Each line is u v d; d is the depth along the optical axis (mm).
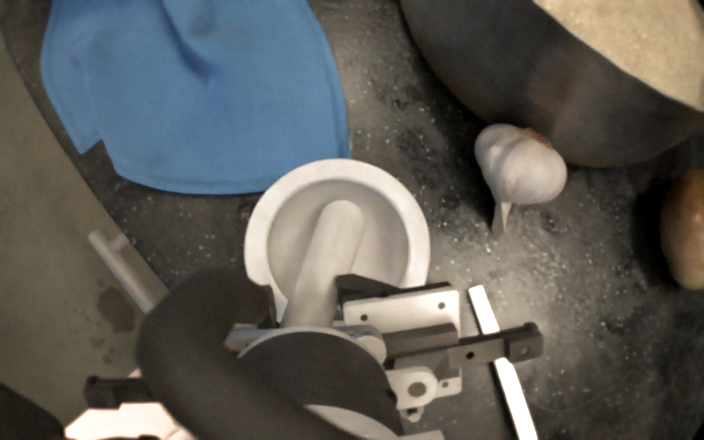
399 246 292
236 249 330
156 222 331
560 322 329
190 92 345
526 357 175
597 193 347
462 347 178
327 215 284
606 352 327
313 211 305
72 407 1124
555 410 319
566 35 212
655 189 350
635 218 345
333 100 348
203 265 327
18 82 1272
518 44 246
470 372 322
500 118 322
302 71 351
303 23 358
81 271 1189
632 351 327
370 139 346
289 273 297
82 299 1177
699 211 281
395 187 280
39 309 1165
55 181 1226
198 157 338
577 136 293
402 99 352
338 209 285
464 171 345
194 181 332
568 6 295
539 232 340
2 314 1154
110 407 168
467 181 344
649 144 279
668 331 331
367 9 364
